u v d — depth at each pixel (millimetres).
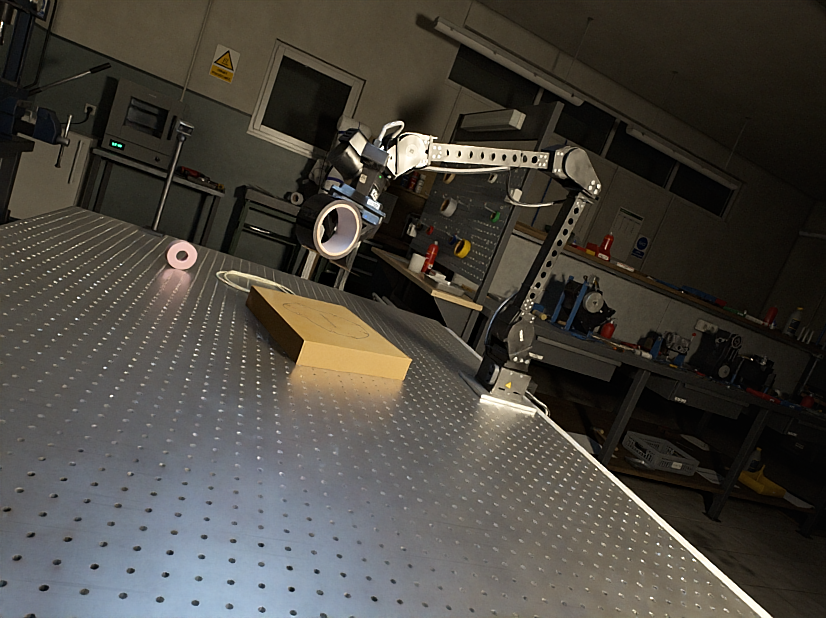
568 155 1134
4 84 2818
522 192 2598
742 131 6123
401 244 5139
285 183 5305
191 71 4802
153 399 672
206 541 470
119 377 693
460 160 1054
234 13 4783
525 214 6211
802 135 5615
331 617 440
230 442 641
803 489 5654
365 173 912
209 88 4881
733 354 3521
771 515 4314
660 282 3629
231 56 4863
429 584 526
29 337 707
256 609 420
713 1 3917
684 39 4603
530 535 694
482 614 512
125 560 418
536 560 641
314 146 5348
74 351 716
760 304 7768
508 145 5917
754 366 3731
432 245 3176
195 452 595
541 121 2629
